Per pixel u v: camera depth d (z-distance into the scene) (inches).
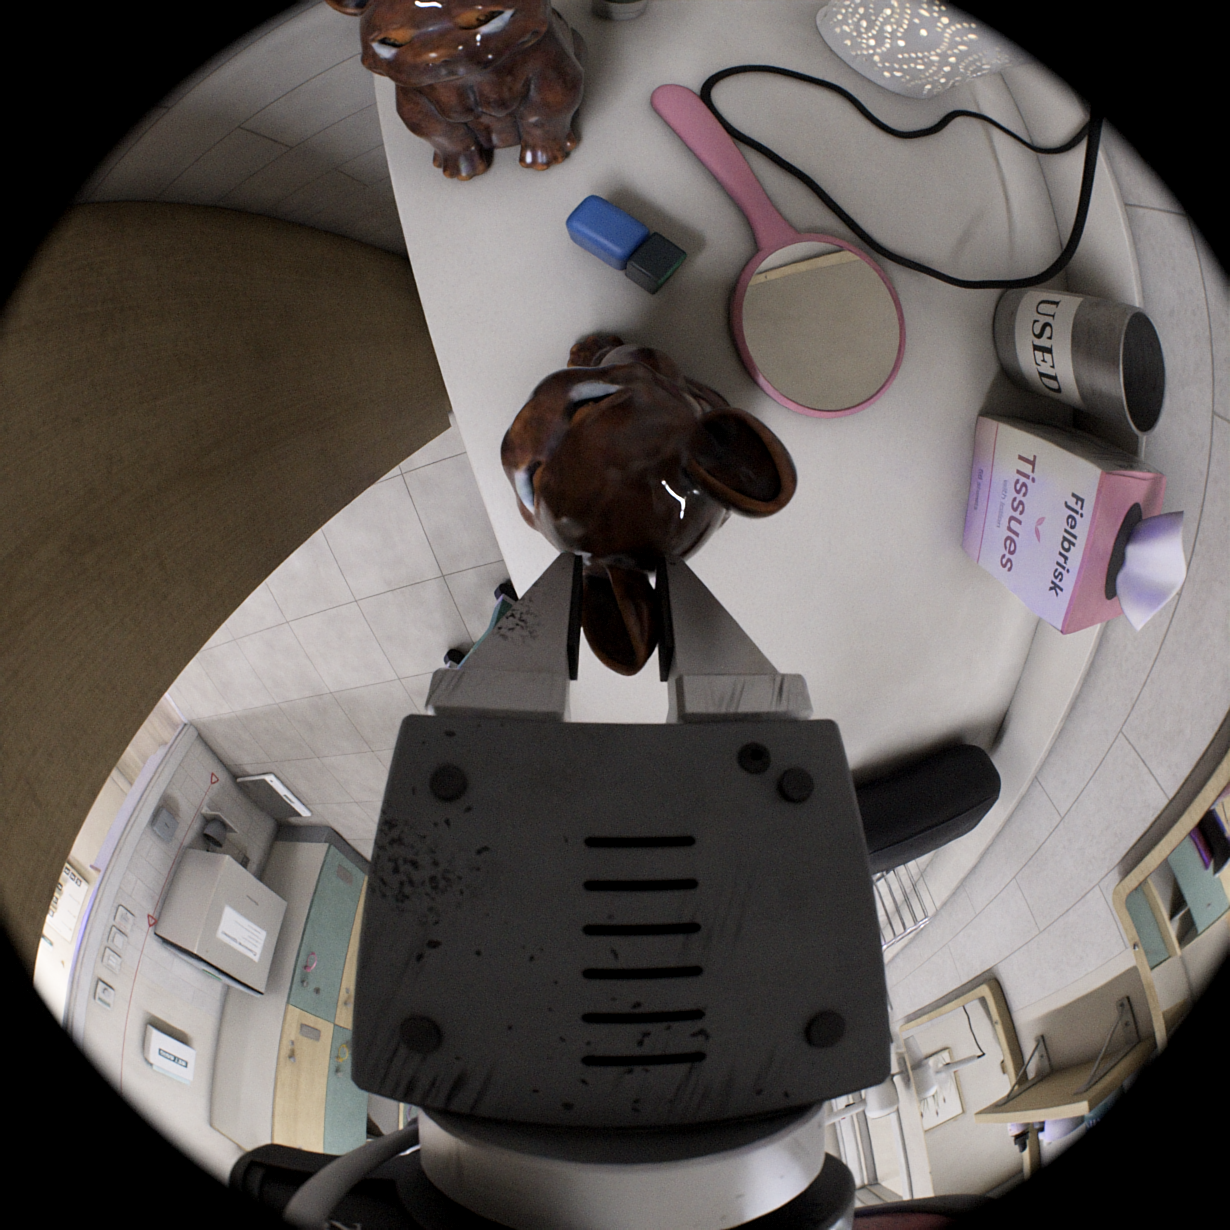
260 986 40.73
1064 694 12.92
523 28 2.12
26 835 2.49
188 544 10.24
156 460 8.72
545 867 2.53
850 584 12.85
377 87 4.56
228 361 11.70
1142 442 7.02
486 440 10.16
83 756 5.18
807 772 2.91
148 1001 23.53
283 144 7.17
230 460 12.32
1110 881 9.02
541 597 4.63
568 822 2.73
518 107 4.37
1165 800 6.94
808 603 13.11
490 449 10.29
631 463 4.43
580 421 4.62
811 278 8.07
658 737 3.15
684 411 4.75
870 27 2.55
